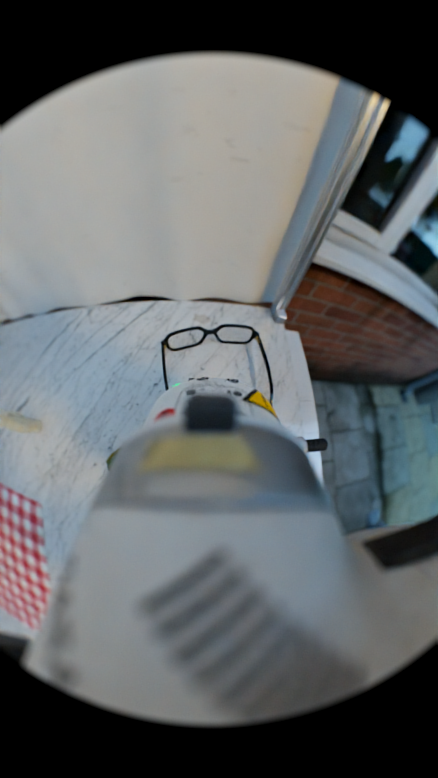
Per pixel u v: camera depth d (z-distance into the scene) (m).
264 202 0.125
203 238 0.176
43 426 0.181
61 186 0.072
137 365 0.227
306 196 0.111
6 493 0.130
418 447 1.097
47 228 0.110
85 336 0.240
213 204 0.133
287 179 0.094
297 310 0.586
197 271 0.227
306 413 0.224
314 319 0.622
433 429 1.198
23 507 0.130
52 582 0.094
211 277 0.243
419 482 0.949
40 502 0.141
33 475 0.153
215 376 0.230
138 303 0.272
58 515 0.141
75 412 0.195
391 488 0.943
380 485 0.957
